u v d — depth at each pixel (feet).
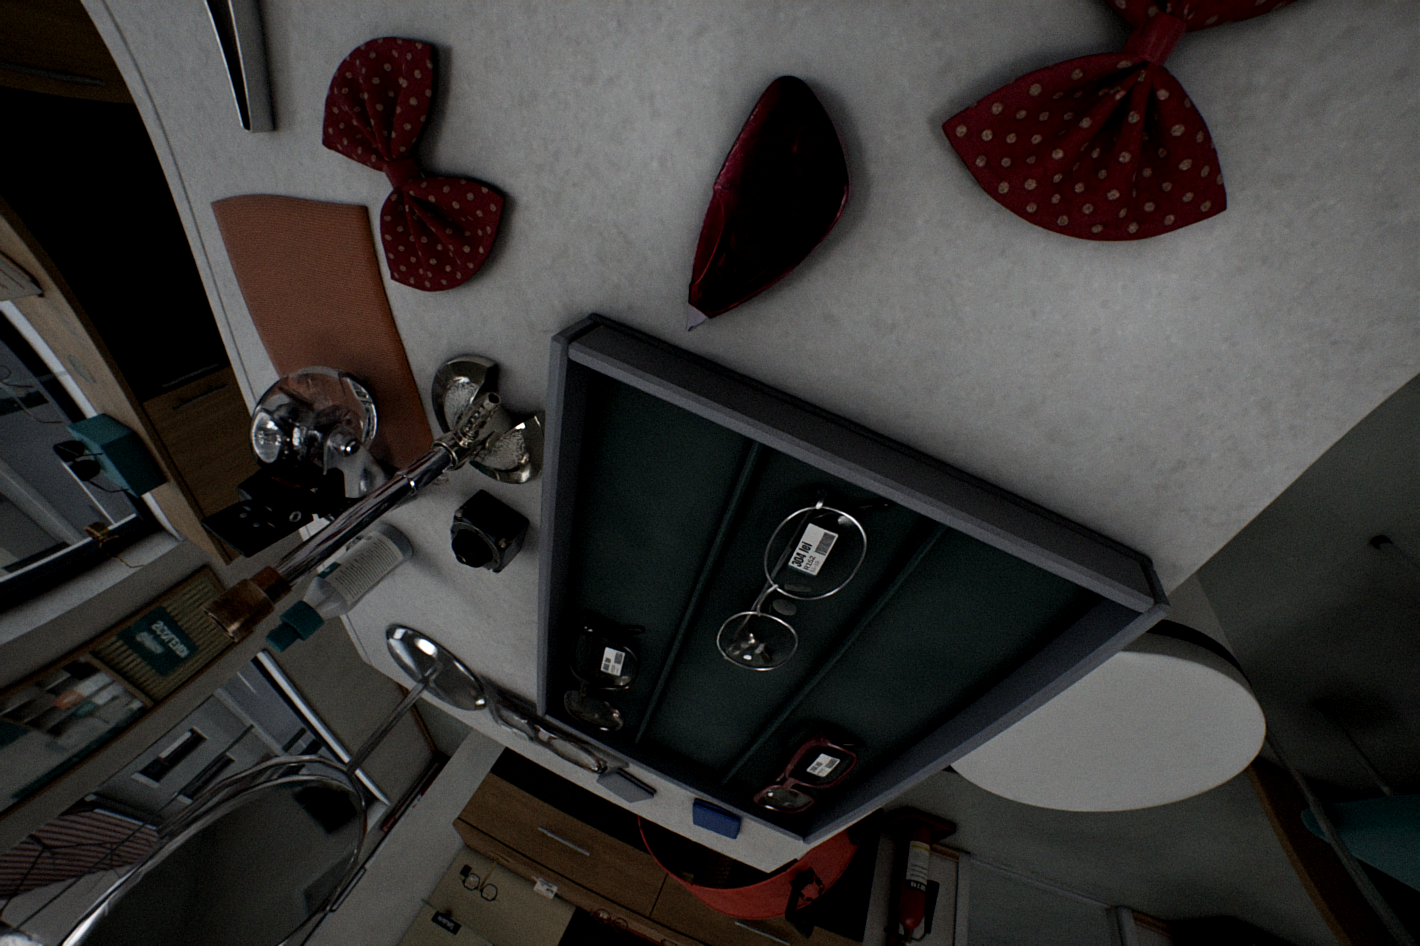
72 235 2.965
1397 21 0.305
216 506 4.736
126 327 3.437
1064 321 0.501
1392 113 0.326
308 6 0.563
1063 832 5.948
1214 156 0.363
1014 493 0.626
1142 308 0.466
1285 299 0.411
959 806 6.308
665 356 0.646
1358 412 0.433
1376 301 0.384
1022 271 0.490
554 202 0.618
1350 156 0.344
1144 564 0.595
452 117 0.594
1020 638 0.725
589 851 5.252
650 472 0.788
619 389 0.720
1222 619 3.558
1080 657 0.625
